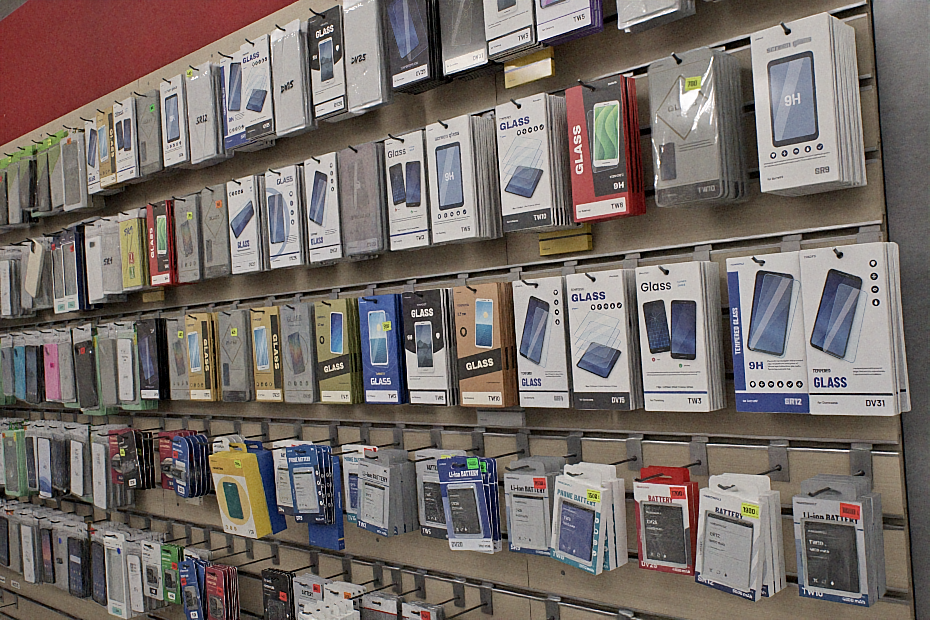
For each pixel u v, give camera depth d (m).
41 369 2.474
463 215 1.354
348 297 1.694
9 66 2.822
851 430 1.066
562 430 1.359
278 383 1.718
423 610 1.441
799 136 1.000
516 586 1.432
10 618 2.921
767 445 1.146
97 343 2.259
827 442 1.100
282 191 1.678
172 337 1.983
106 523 2.418
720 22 1.162
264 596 1.747
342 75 1.557
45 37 2.631
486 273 1.472
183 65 2.071
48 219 2.612
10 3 3.151
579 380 1.217
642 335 1.147
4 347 2.668
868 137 1.042
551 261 1.362
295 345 1.651
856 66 1.033
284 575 1.699
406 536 1.607
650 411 1.254
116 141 2.105
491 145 1.380
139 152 2.064
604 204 1.196
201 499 1.998
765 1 1.120
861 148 1.026
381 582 1.654
